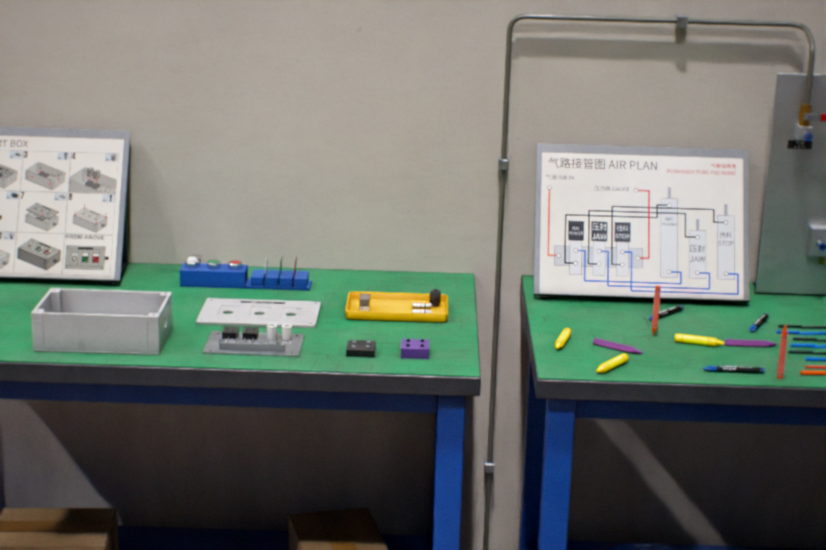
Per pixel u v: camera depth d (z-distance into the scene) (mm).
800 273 3102
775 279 3108
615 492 3360
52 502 3397
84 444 3351
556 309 2991
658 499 3363
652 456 3331
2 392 2702
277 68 3078
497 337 3226
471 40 3052
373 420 3318
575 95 3082
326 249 3197
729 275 3050
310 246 3196
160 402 2702
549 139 3112
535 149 3119
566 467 2714
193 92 3097
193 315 2899
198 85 3092
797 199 3054
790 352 2785
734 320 2956
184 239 3197
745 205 3077
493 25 3041
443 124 3107
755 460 3329
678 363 2722
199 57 3074
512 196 3152
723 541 3392
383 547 3088
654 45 3047
